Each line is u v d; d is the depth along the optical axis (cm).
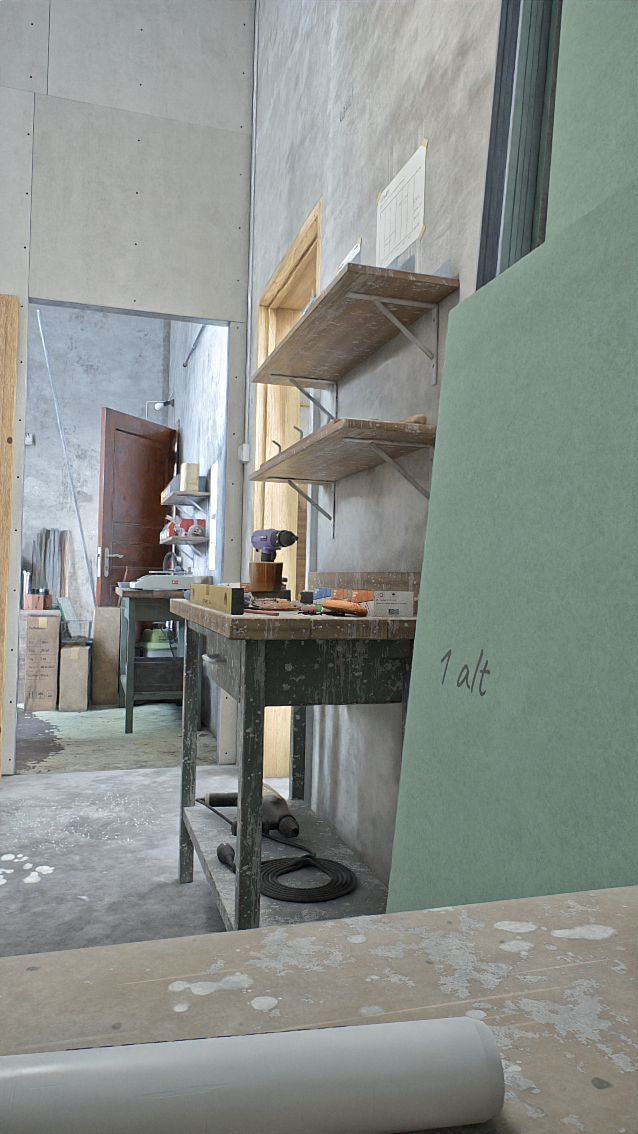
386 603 147.4
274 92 322.3
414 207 176.5
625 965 18.4
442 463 100.0
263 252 334.4
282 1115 11.8
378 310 167.7
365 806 196.3
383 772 185.3
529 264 84.6
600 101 98.0
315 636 138.7
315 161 258.5
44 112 339.1
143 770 347.2
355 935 19.7
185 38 357.8
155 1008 16.1
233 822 192.4
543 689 72.6
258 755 140.5
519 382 83.6
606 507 66.9
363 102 213.1
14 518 333.7
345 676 149.6
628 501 64.3
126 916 198.9
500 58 118.4
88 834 260.0
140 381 718.9
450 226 158.6
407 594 148.9
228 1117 11.7
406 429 149.8
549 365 78.3
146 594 425.2
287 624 137.2
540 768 71.6
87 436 704.4
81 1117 11.3
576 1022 16.0
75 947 181.8
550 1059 14.7
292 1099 11.9
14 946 181.5
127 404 715.2
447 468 98.3
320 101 254.6
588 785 64.8
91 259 344.3
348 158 224.5
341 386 224.8
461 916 20.9
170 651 539.2
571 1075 14.3
